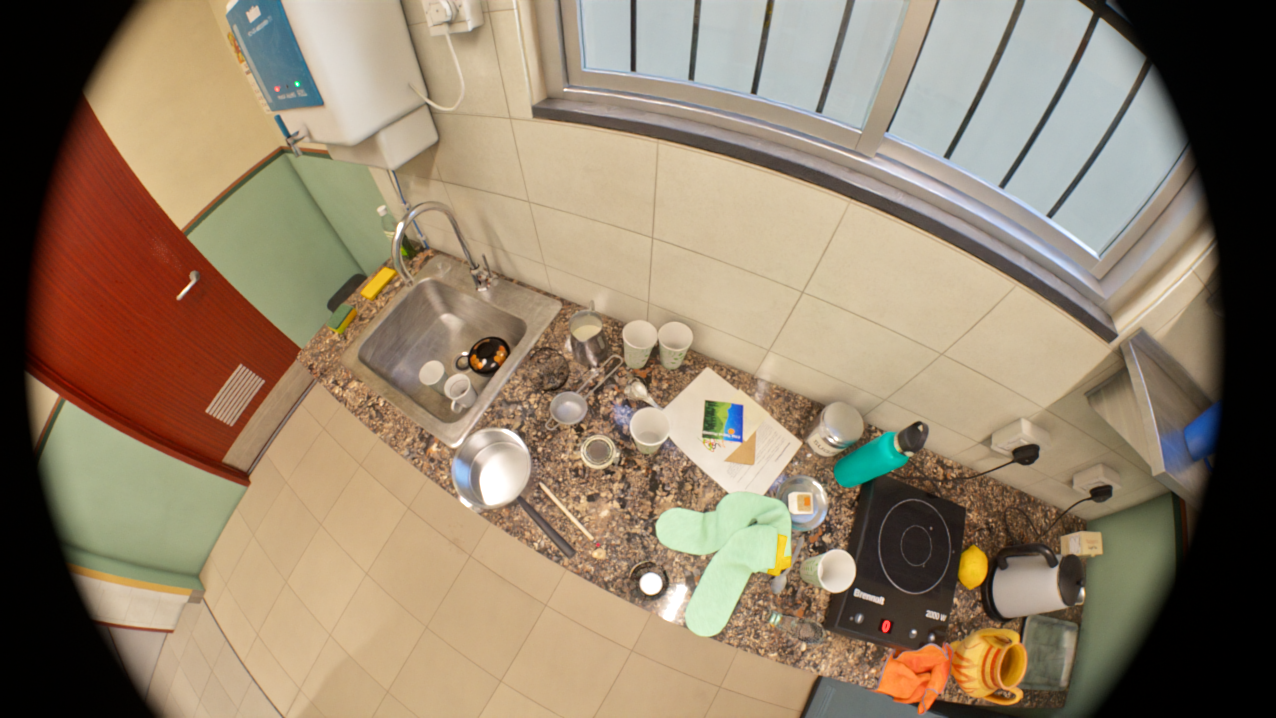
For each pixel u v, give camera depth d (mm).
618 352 913
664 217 623
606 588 617
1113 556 388
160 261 812
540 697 1052
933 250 410
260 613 1068
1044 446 463
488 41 462
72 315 452
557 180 665
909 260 444
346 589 1227
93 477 537
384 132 562
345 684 970
